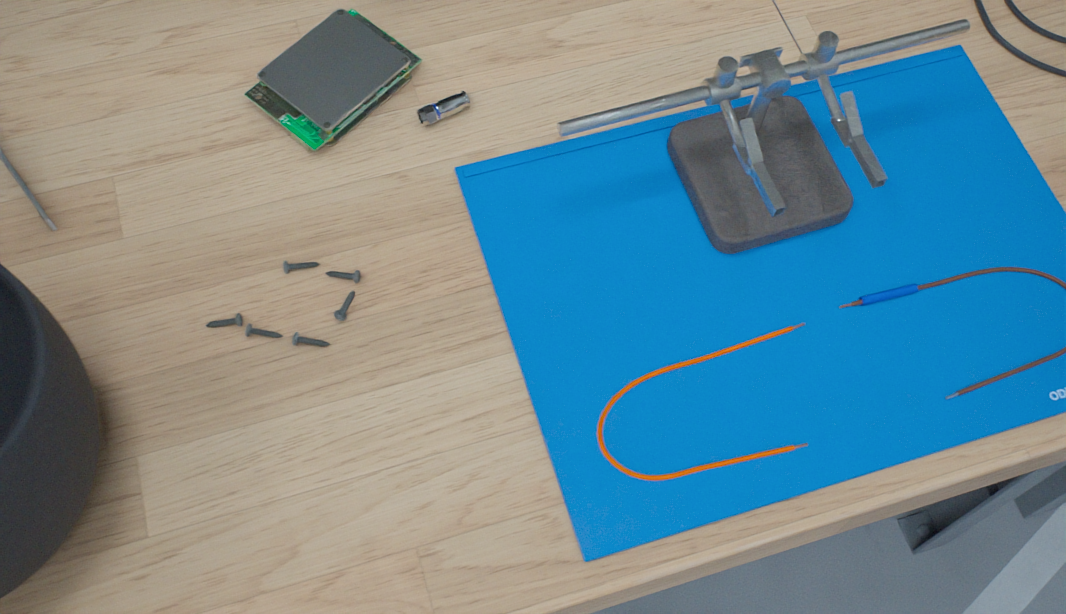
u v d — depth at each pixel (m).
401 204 0.632
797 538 0.563
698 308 0.603
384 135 0.655
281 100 0.652
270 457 0.560
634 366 0.585
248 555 0.536
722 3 0.710
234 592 0.528
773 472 0.560
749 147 0.559
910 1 0.716
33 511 0.453
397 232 0.624
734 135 0.574
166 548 0.537
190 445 0.562
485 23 0.697
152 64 0.675
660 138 0.655
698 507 0.550
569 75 0.679
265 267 0.611
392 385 0.580
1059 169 0.657
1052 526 1.437
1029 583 1.402
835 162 0.651
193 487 0.551
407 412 0.573
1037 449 0.573
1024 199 0.642
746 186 0.622
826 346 0.594
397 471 0.558
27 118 0.654
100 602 0.524
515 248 0.617
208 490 0.551
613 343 0.591
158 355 0.584
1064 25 0.710
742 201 0.617
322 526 0.544
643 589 0.554
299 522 0.545
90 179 0.635
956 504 1.358
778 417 0.574
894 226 0.631
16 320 0.490
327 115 0.639
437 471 0.559
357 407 0.574
